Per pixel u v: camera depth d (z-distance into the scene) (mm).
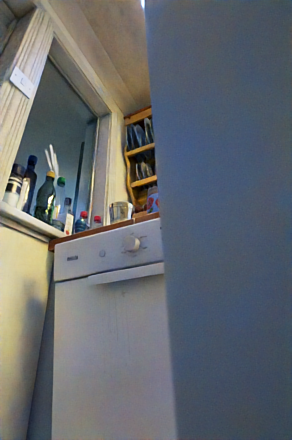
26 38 975
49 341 693
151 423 467
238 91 99
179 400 100
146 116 1703
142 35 1465
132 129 1680
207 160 111
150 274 521
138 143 1631
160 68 196
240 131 94
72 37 1373
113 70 1639
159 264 519
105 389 524
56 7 1269
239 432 71
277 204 73
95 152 1471
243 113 94
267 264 73
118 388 513
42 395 629
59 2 1277
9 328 633
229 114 102
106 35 1455
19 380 623
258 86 89
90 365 555
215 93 115
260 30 93
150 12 259
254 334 72
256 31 95
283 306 66
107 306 580
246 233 82
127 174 1572
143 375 500
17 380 618
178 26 175
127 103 1859
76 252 660
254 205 81
